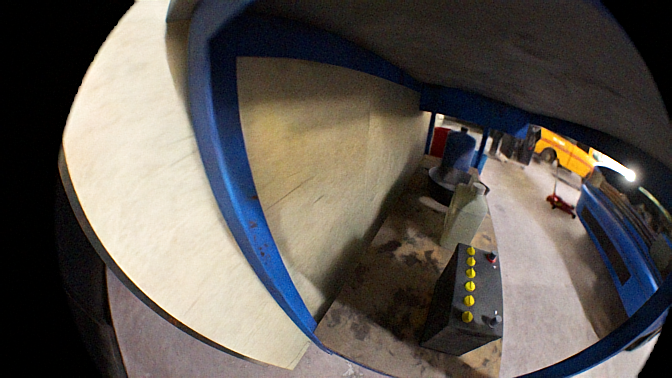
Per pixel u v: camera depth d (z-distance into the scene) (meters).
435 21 0.102
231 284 0.193
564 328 0.429
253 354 0.244
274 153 0.217
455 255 0.416
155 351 0.218
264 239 0.192
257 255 0.139
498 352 0.328
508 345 0.470
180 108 0.081
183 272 0.121
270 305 0.285
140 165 0.061
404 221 0.811
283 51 0.119
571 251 0.885
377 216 0.838
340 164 0.393
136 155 0.055
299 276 0.363
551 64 0.079
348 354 0.361
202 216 0.141
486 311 0.274
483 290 0.314
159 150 0.077
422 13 0.091
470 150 1.142
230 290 0.192
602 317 0.328
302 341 0.449
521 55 0.102
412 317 0.454
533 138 2.076
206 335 0.145
